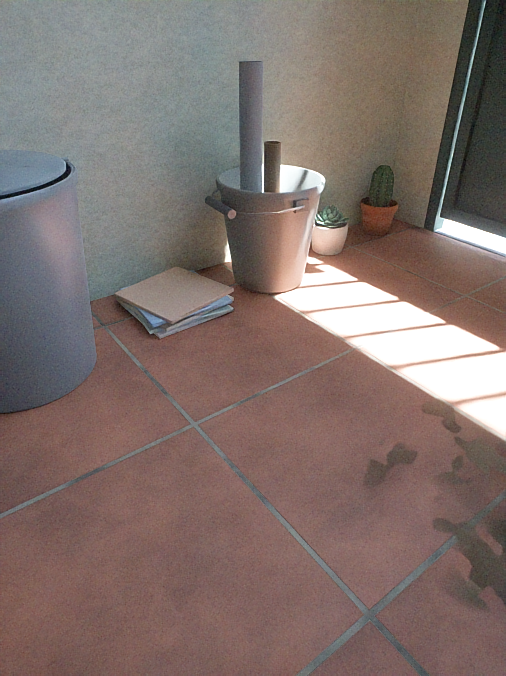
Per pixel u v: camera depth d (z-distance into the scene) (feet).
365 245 3.725
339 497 1.731
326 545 1.570
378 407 2.142
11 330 1.862
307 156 3.462
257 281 2.983
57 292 1.932
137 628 1.348
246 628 1.351
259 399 2.181
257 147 2.698
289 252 2.869
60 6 2.195
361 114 3.597
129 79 2.512
